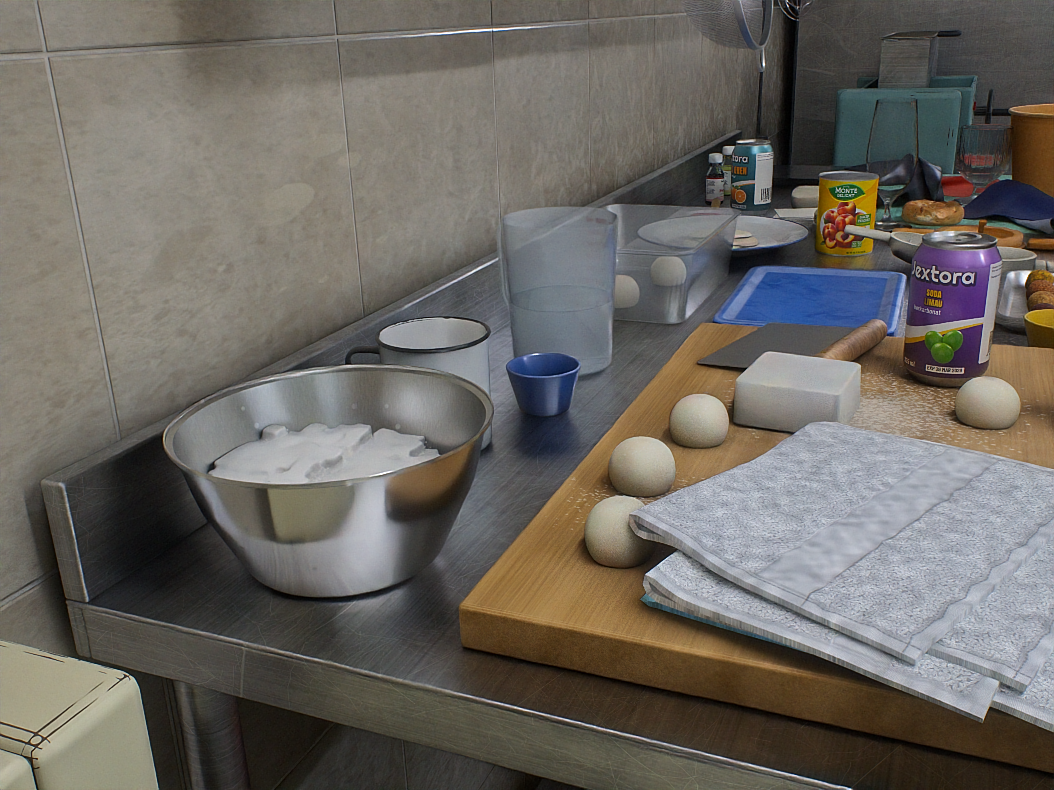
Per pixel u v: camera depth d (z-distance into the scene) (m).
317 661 0.563
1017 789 0.455
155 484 0.667
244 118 0.758
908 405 0.807
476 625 0.558
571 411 0.897
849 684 0.485
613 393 0.935
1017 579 0.524
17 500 0.611
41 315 0.612
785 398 0.753
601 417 0.881
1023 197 1.603
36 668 0.183
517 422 0.877
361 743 1.019
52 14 0.597
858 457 0.658
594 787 0.515
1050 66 2.398
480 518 0.713
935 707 0.472
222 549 0.684
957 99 2.003
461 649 0.567
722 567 0.534
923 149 2.053
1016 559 0.534
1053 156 1.640
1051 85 2.409
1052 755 0.458
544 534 0.629
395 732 0.557
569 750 0.513
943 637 0.480
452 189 1.067
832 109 2.611
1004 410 0.747
